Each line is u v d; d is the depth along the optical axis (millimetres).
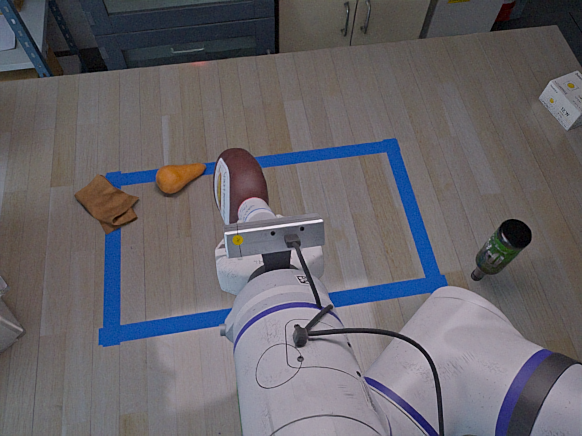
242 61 1384
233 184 660
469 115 1311
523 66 1400
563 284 1092
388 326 1038
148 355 999
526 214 1173
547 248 1132
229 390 971
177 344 1011
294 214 1159
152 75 1352
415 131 1282
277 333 383
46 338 1011
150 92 1324
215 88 1335
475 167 1233
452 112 1315
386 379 452
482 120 1304
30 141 1240
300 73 1368
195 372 986
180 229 1134
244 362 386
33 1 1986
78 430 931
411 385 441
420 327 481
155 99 1313
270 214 587
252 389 359
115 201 1156
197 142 1250
